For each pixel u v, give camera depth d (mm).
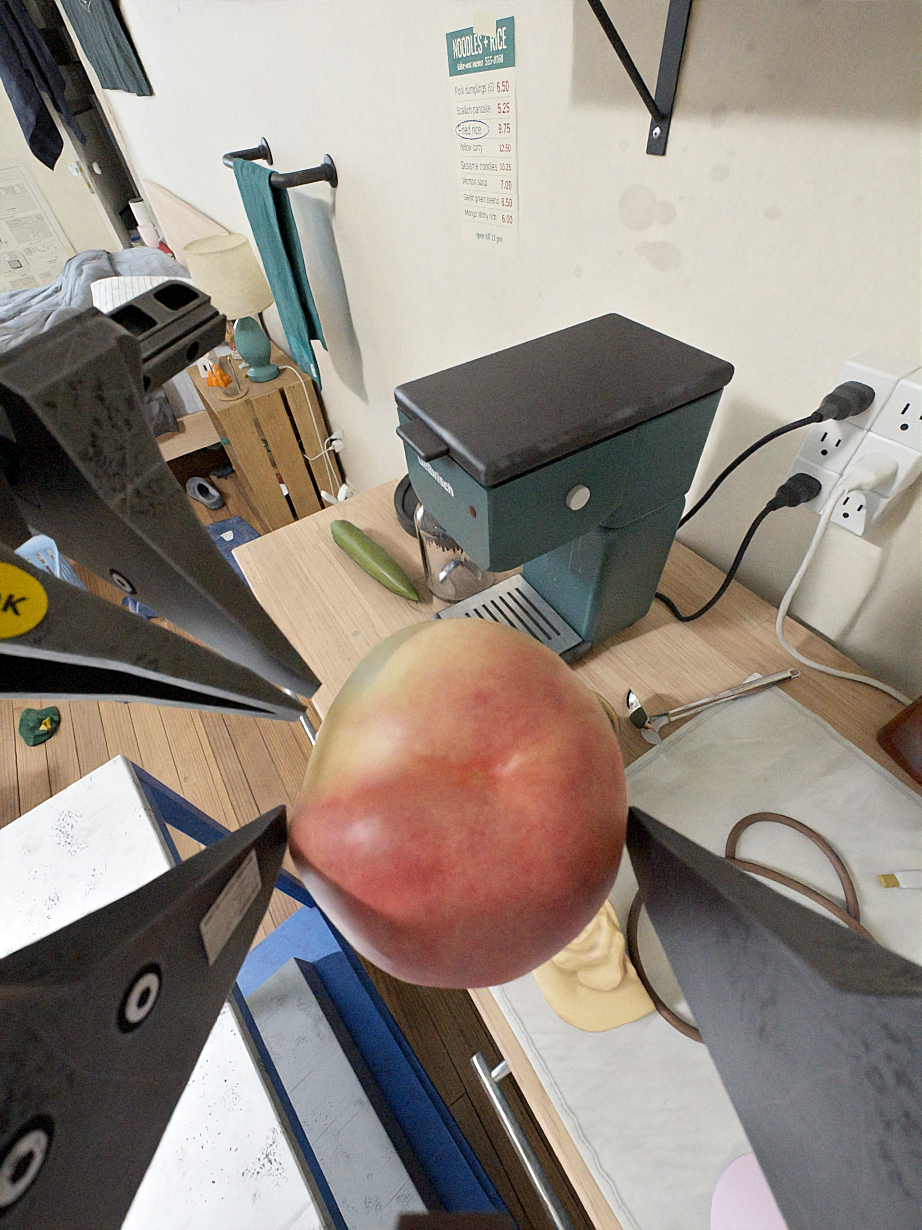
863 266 394
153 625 99
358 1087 766
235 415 1699
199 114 1523
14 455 103
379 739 100
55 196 3550
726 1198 288
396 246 946
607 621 503
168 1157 326
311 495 2053
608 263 583
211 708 117
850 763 442
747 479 563
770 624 543
